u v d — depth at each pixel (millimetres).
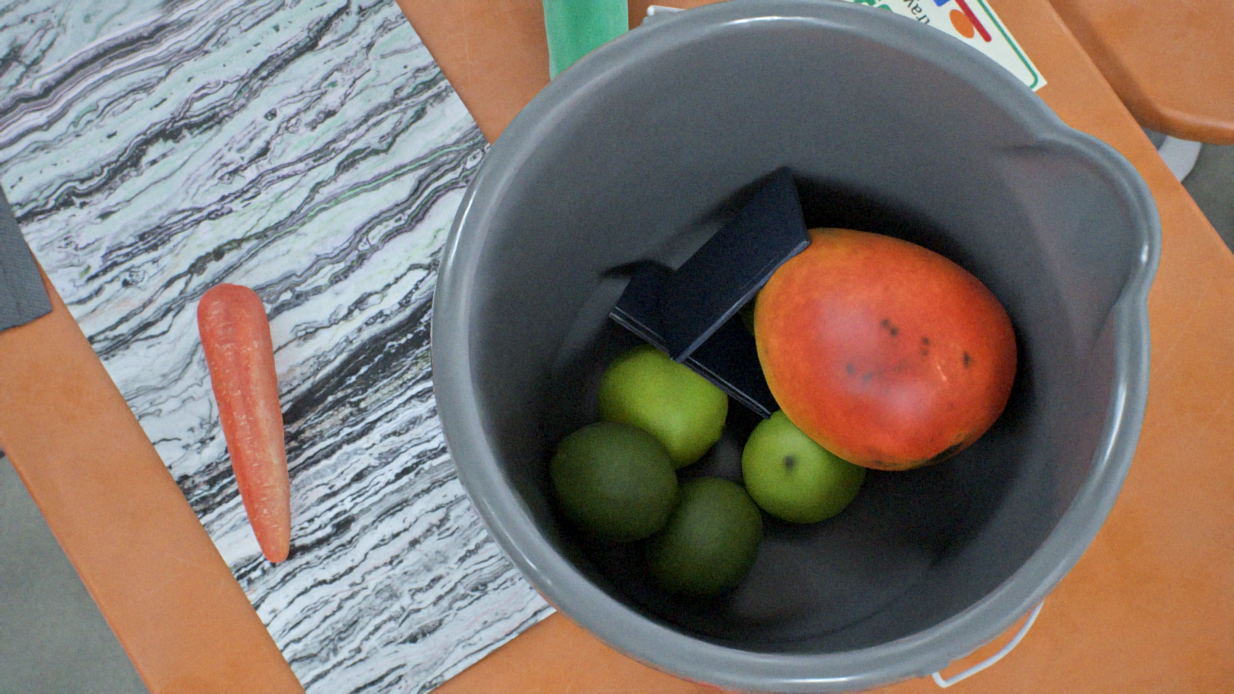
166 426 1633
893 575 1604
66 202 1665
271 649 1606
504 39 1691
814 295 1495
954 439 1493
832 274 1497
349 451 1629
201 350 1644
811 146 1551
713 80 1479
